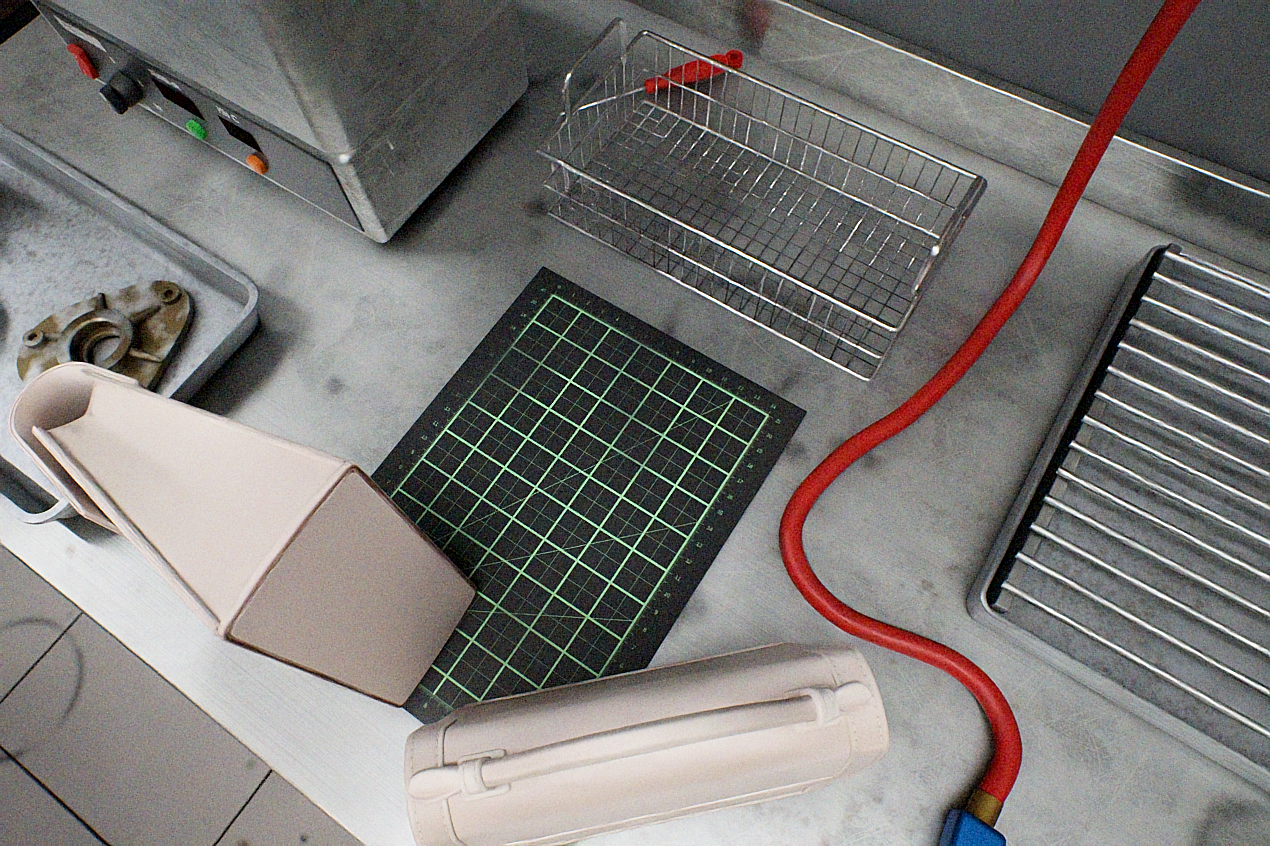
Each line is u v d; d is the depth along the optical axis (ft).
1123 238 1.990
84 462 1.175
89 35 2.003
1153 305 1.767
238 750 4.323
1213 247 1.950
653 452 1.805
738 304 1.960
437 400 1.879
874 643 1.606
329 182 1.861
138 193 2.177
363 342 1.961
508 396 1.875
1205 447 1.628
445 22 1.792
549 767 0.918
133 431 1.211
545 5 2.401
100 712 4.433
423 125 1.907
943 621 1.641
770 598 1.674
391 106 1.781
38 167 2.162
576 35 2.346
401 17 1.672
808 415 1.836
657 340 1.918
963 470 1.768
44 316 2.026
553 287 1.990
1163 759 1.524
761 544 1.721
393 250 2.067
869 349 1.896
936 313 1.927
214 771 4.286
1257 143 1.767
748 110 2.205
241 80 1.700
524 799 1.039
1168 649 1.590
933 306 1.935
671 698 1.090
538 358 1.912
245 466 1.126
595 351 1.913
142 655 1.680
